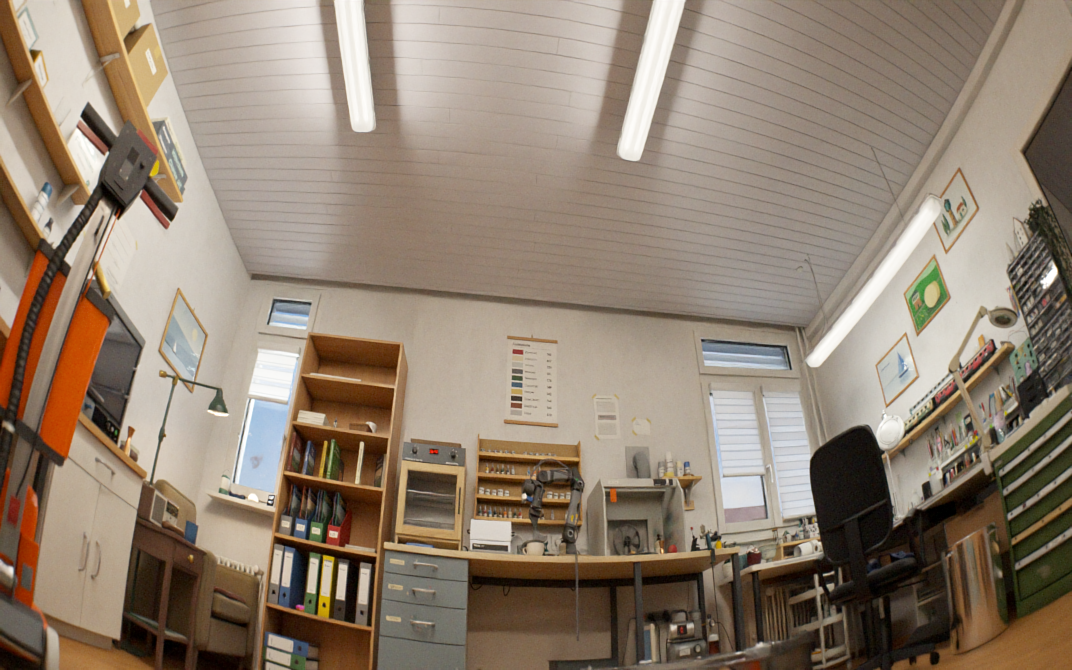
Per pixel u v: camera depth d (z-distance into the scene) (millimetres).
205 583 1895
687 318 4226
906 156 2689
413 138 2806
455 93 2596
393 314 3830
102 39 1448
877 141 2642
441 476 3156
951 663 1217
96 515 1241
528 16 2264
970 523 1695
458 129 2772
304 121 2651
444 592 2376
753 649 1050
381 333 3735
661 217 3289
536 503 2723
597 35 2336
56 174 1326
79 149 1428
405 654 2186
